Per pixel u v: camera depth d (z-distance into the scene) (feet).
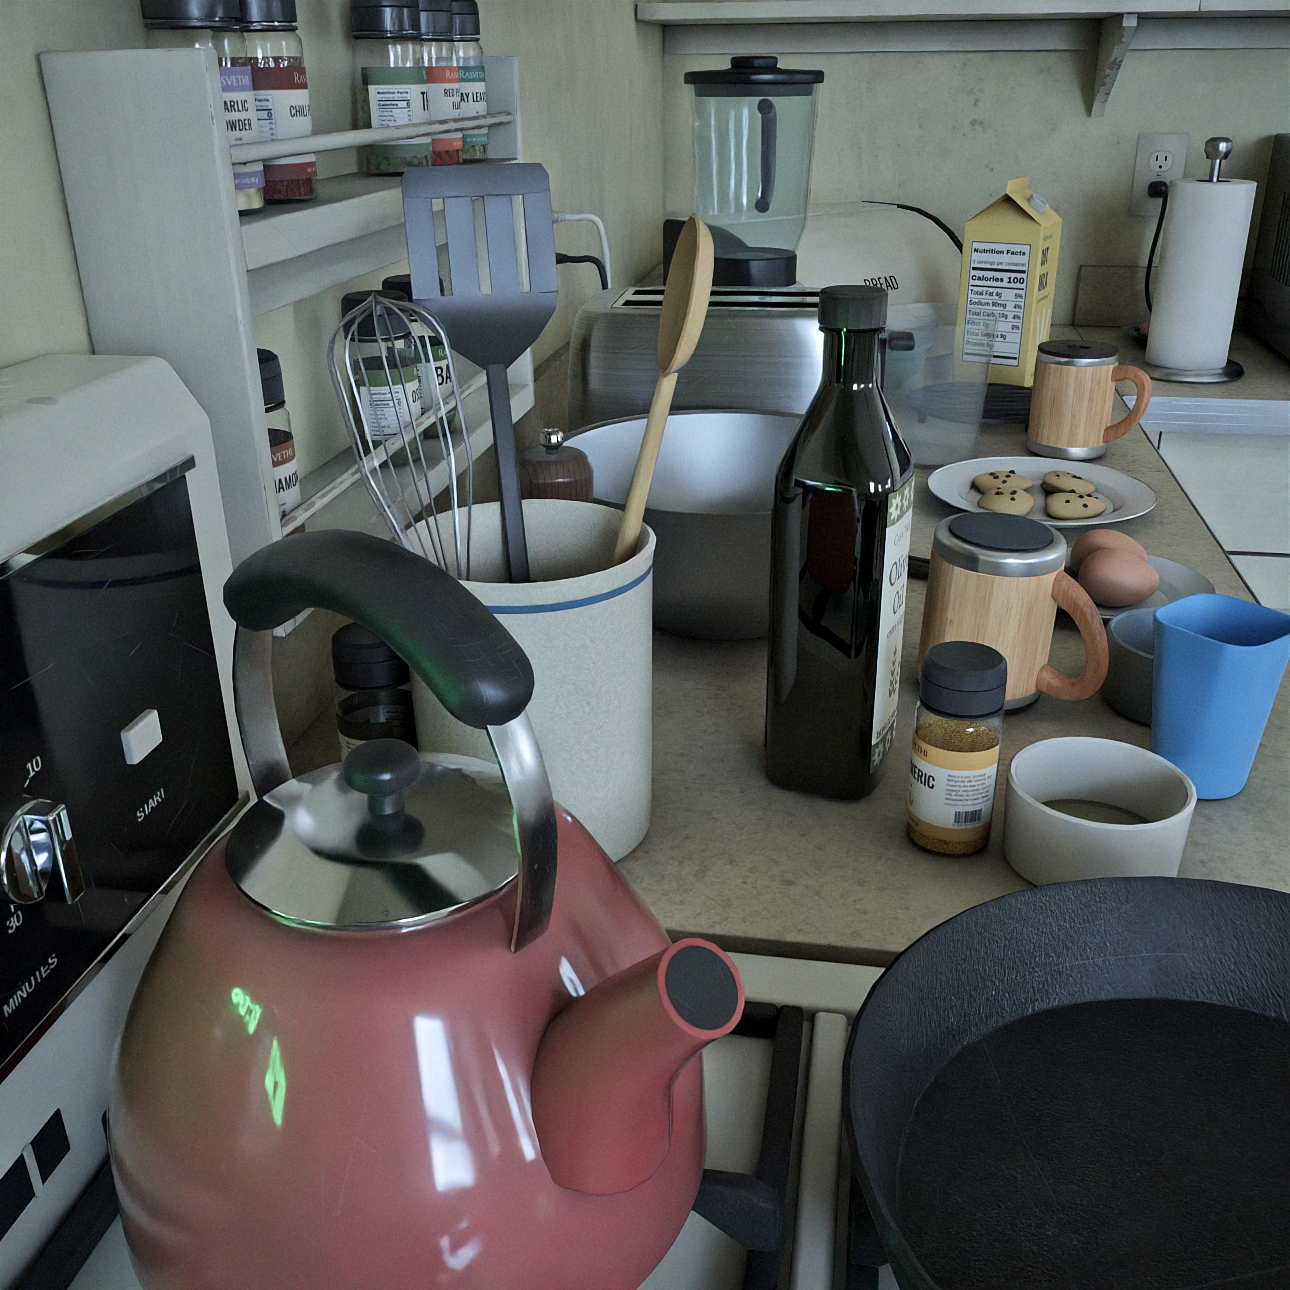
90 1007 1.542
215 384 1.870
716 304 3.526
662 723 2.595
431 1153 1.124
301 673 2.541
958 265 5.850
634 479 2.024
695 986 1.055
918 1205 1.357
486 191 2.209
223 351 1.847
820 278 5.389
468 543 2.003
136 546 1.567
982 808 2.102
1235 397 5.064
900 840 2.193
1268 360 5.689
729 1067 1.760
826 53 6.213
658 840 2.202
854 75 6.232
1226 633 2.334
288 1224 1.118
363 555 1.143
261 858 1.232
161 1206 1.176
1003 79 6.125
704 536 2.653
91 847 1.512
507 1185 1.142
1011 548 2.469
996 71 6.117
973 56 6.107
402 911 1.165
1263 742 2.493
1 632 1.330
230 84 1.842
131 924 1.599
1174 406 5.084
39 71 1.736
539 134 4.209
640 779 2.126
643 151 5.973
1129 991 1.653
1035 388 4.256
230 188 1.768
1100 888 1.637
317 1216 1.115
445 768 1.363
